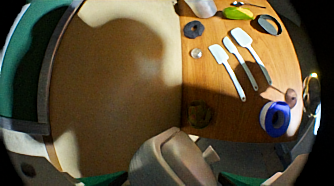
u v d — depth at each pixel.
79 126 0.155
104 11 0.176
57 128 0.117
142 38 0.279
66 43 0.126
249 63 0.253
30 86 0.068
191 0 0.280
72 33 0.131
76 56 0.148
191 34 0.394
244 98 0.267
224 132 0.305
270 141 0.169
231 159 0.332
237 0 0.226
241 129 0.262
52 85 0.114
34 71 0.072
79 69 0.157
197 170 0.054
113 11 0.195
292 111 0.113
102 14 0.174
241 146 0.431
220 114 0.324
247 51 0.253
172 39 0.404
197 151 0.079
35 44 0.061
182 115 0.433
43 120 0.084
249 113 0.249
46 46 0.084
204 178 0.051
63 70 0.130
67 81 0.139
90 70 0.175
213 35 0.346
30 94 0.068
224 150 0.438
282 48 0.134
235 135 0.274
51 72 0.107
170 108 0.383
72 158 0.128
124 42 0.234
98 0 0.152
